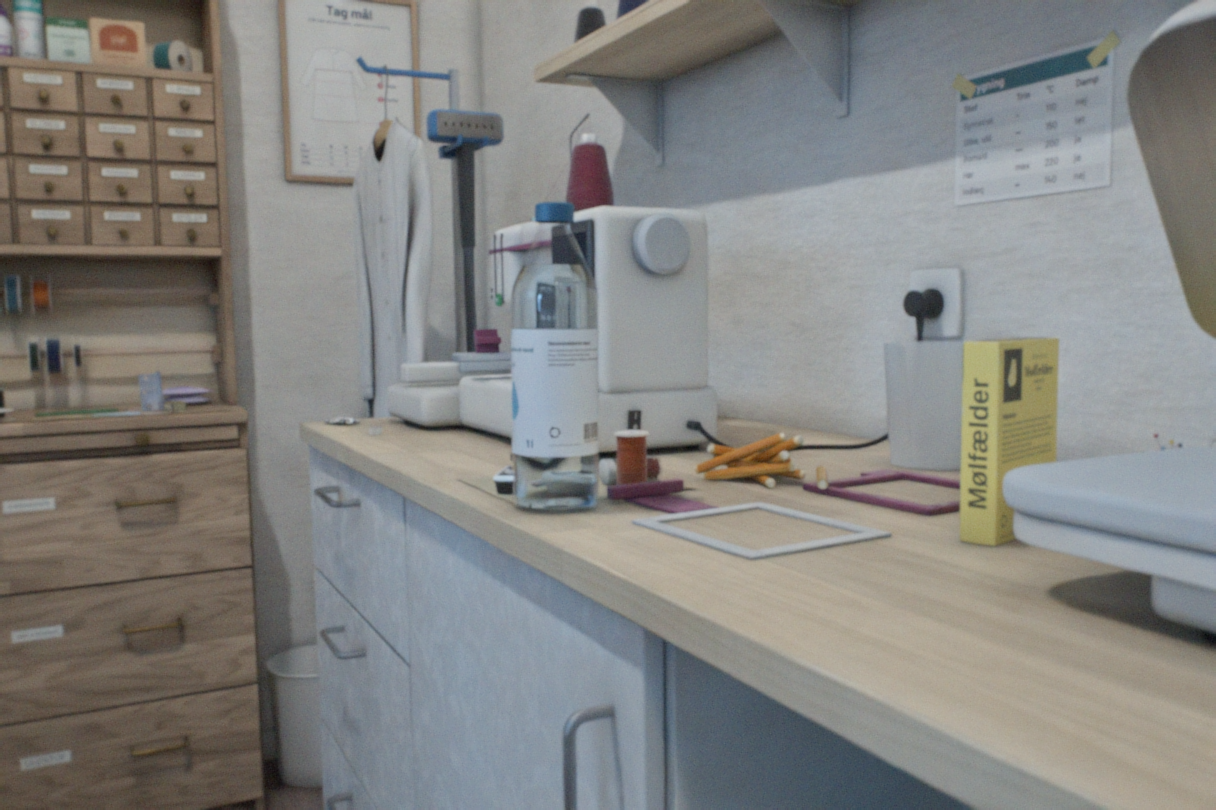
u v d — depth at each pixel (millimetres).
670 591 649
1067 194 1098
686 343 1263
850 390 1426
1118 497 549
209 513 2082
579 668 790
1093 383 1082
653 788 708
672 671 698
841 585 657
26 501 1933
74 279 2241
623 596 691
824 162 1449
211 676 2107
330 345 2518
